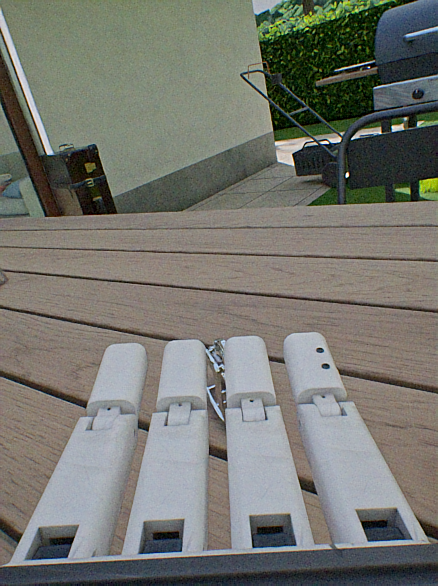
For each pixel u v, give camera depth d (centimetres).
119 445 10.8
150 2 357.5
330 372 13.0
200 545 8.0
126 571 6.0
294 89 770.2
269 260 48.5
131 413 12.8
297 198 359.1
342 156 106.9
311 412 11.5
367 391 26.4
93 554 8.1
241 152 471.4
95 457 10.3
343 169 107.1
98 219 88.2
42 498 9.3
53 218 100.0
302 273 43.6
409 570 5.9
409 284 36.9
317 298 38.6
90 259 64.2
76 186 267.6
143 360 14.5
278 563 6.0
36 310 50.6
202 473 9.8
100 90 328.6
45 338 43.2
